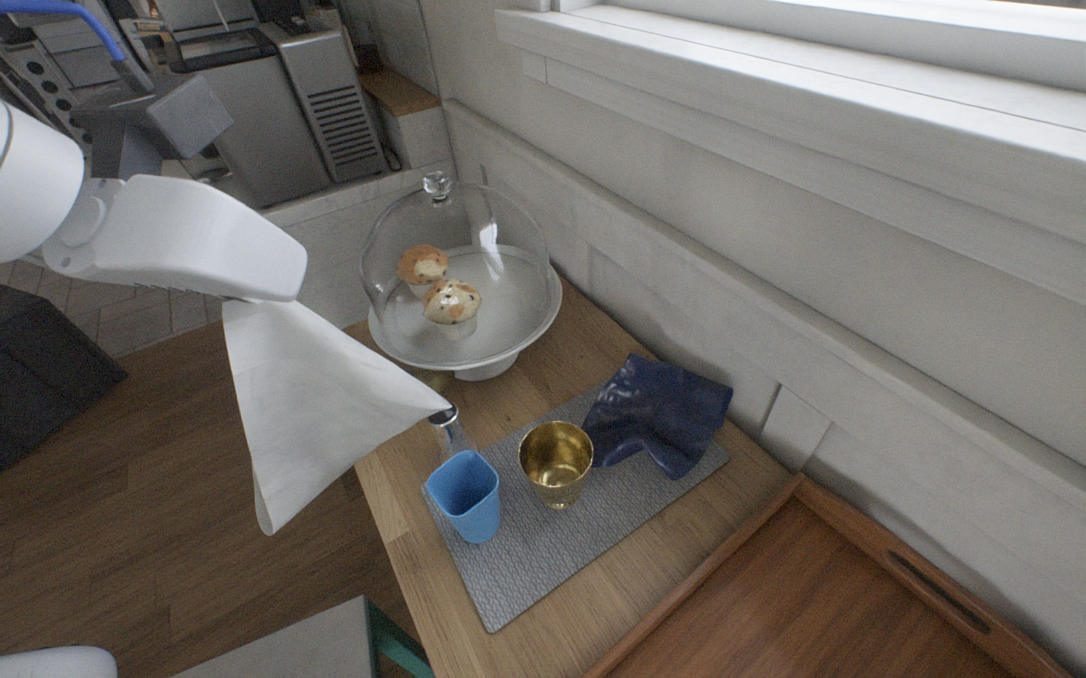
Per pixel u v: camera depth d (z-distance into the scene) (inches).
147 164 11.02
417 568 20.26
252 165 37.02
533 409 26.01
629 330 31.01
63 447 67.86
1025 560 15.01
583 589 19.25
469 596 19.33
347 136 39.61
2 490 63.29
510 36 24.62
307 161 39.01
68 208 8.99
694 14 20.05
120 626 50.21
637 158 23.00
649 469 22.74
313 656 23.96
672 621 17.96
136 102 10.57
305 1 69.79
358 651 23.99
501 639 18.15
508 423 25.44
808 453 21.27
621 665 17.06
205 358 79.58
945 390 14.99
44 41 200.21
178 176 45.89
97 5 202.61
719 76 15.24
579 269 32.45
